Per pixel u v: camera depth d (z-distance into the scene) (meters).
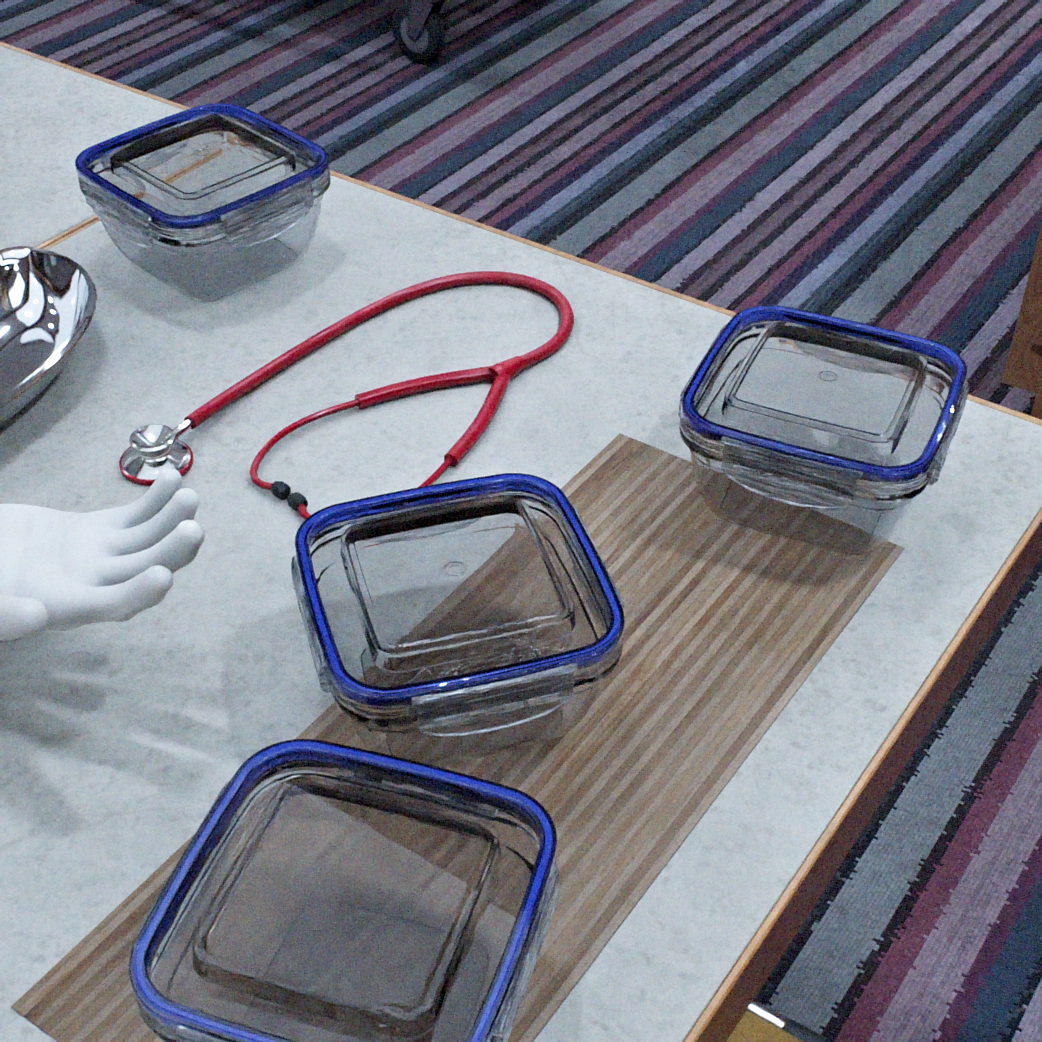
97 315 1.114
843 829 0.782
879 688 0.837
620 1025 0.680
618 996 0.691
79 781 0.784
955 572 0.909
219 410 1.017
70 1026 0.677
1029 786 1.740
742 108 3.056
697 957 0.707
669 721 0.816
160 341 1.089
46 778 0.785
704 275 2.574
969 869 1.652
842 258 2.619
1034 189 2.809
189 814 0.768
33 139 1.324
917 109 3.057
